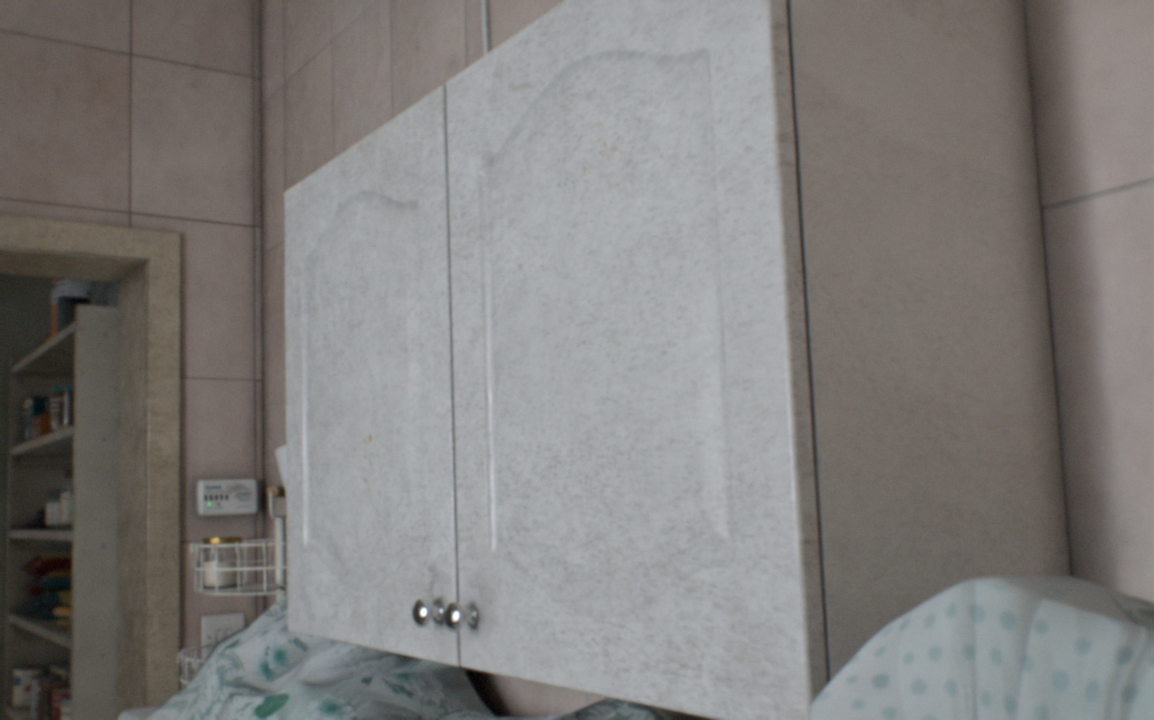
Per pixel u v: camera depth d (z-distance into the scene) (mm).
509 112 995
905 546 745
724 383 761
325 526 1312
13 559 3215
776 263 715
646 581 823
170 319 2242
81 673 2427
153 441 2204
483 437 1014
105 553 2482
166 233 2256
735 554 738
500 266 1000
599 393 870
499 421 997
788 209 719
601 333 870
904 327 770
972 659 432
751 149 737
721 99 763
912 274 781
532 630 937
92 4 2239
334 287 1312
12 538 3219
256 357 2352
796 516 695
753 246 733
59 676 2962
